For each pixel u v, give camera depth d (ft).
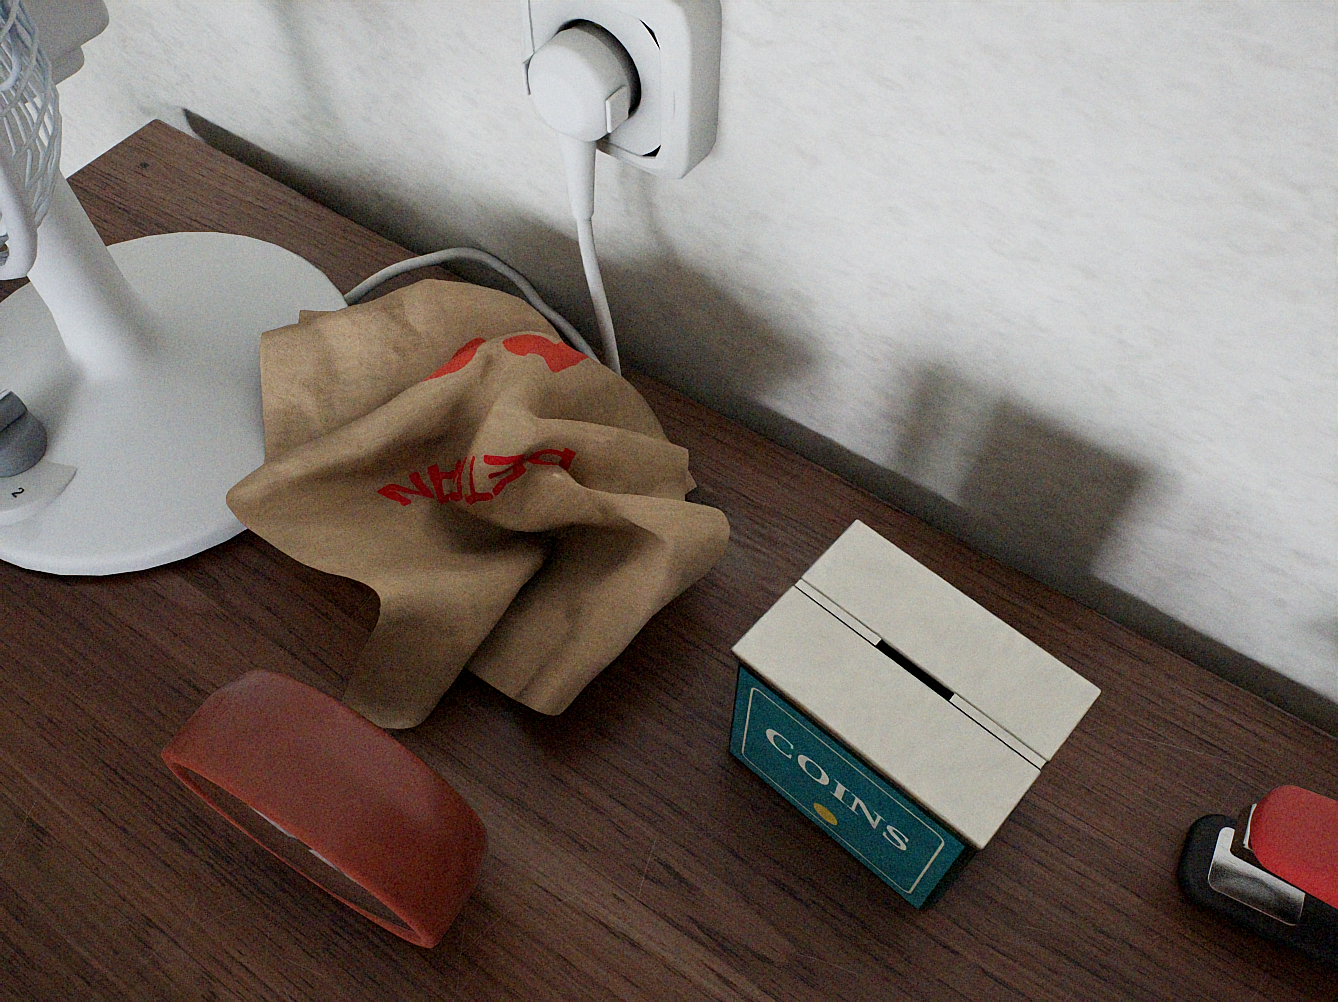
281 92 1.982
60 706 1.499
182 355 1.683
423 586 1.360
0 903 1.353
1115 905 1.360
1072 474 1.508
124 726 1.483
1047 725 1.178
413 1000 1.295
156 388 1.651
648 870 1.381
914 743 1.166
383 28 1.686
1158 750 1.473
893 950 1.330
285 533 1.455
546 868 1.382
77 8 1.323
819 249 1.484
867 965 1.320
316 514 1.535
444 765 1.456
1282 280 1.131
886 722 1.179
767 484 1.712
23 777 1.442
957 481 1.660
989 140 1.215
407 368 1.653
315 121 1.985
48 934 1.333
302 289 1.839
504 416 1.482
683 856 1.391
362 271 1.966
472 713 1.497
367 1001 1.294
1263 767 1.460
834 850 1.397
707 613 1.585
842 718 1.181
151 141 2.164
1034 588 1.611
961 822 1.119
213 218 2.041
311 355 1.645
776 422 1.822
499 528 1.637
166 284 1.792
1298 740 1.482
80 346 1.608
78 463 1.611
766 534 1.661
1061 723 1.179
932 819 1.148
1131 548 1.544
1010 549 1.702
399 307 1.654
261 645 1.552
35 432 1.601
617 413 1.645
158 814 1.417
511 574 1.483
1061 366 1.384
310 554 1.417
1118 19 1.041
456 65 1.649
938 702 1.192
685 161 1.416
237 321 1.752
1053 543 1.633
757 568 1.627
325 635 1.562
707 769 1.455
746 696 1.288
